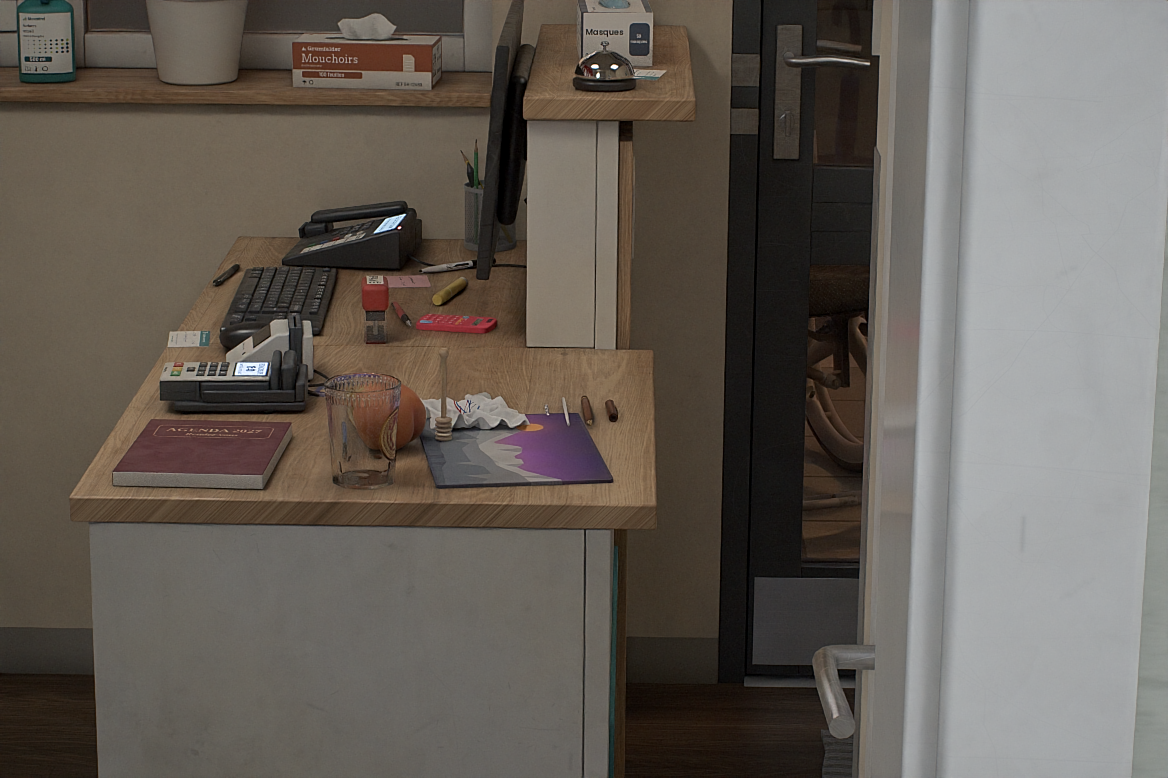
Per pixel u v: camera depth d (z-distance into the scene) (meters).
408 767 3.261
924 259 0.852
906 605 0.886
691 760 4.397
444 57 4.662
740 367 4.580
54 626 4.713
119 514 3.185
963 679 0.873
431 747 3.254
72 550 4.678
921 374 0.860
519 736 3.249
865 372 5.768
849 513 5.630
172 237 4.541
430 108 4.481
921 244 0.855
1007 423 0.852
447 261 4.365
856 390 6.535
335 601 3.212
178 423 3.406
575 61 4.058
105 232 4.541
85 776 4.314
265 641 3.225
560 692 3.234
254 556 3.200
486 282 4.229
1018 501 0.858
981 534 0.861
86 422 4.622
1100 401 0.850
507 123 3.905
